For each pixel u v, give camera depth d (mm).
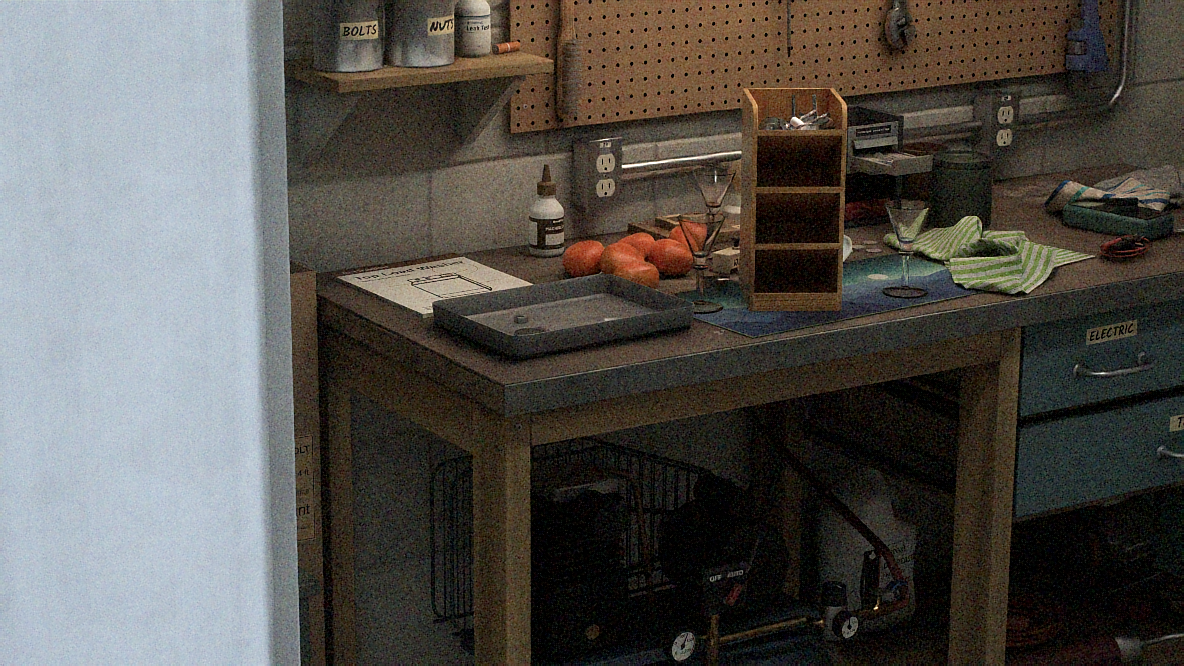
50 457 497
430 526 3865
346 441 3806
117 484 506
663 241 3806
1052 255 3832
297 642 555
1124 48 4544
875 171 4061
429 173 3894
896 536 4284
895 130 4135
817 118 3587
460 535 4073
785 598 4029
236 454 518
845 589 3899
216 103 499
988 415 3791
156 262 500
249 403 517
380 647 4042
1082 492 3897
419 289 3713
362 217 3851
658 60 4039
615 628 3818
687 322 3517
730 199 4106
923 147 4315
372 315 3594
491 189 3958
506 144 3954
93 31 482
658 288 3747
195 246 503
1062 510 3915
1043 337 3782
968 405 3827
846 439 4185
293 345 3683
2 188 480
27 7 474
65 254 489
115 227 493
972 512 3854
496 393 3289
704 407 3485
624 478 4217
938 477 3993
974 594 3876
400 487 3994
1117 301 3800
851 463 4466
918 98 4360
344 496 3825
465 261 3870
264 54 519
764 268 3695
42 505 499
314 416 3727
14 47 475
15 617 501
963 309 3645
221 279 508
